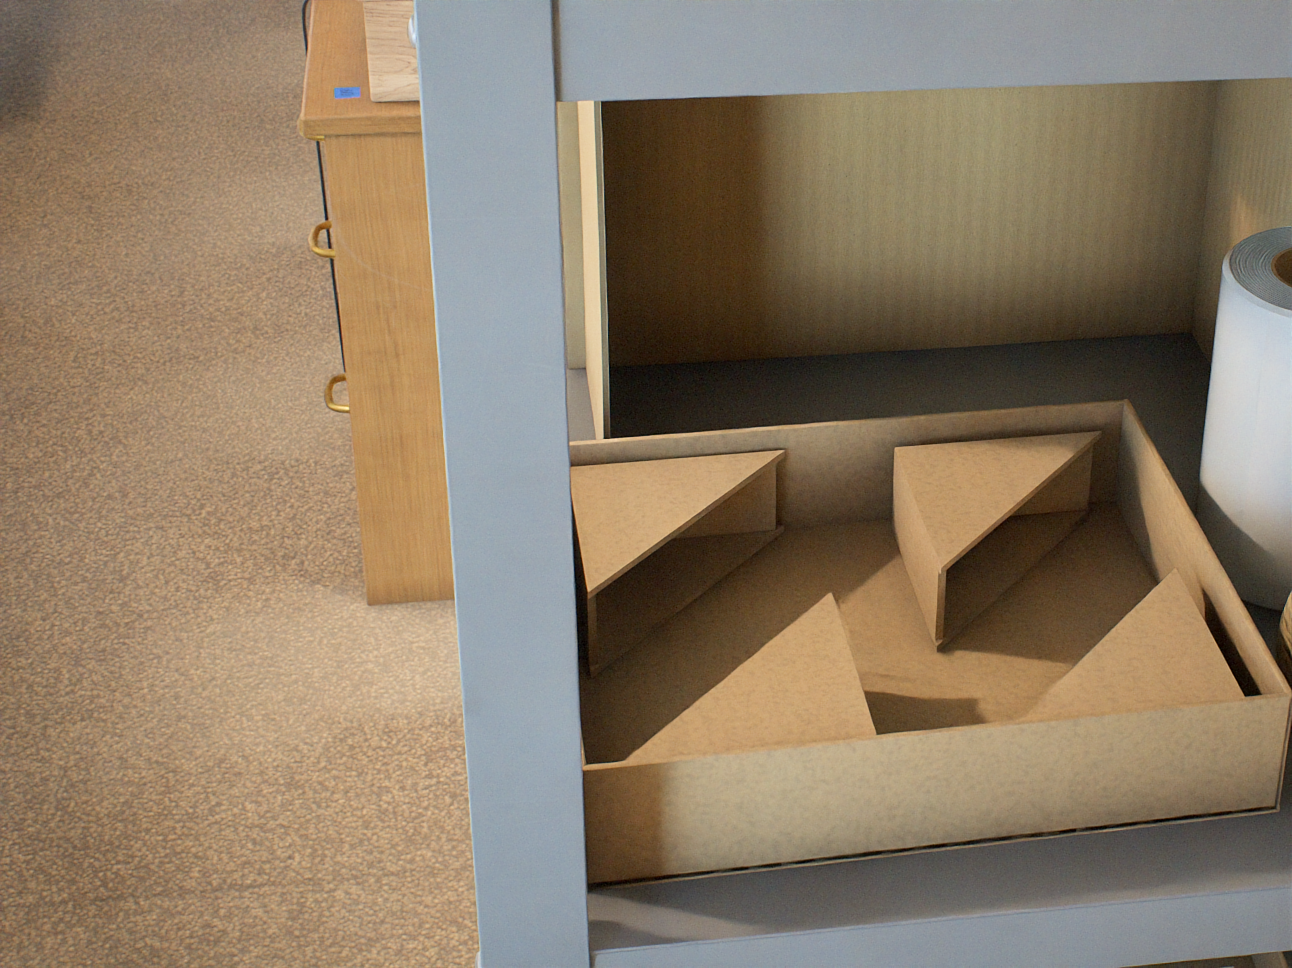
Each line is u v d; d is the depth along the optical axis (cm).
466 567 69.0
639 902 79.3
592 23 61.8
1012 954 80.7
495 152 62.8
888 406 107.3
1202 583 90.2
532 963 76.8
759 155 105.4
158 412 384.4
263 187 455.1
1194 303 113.5
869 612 93.3
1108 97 107.2
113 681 324.8
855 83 63.9
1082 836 83.0
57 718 317.6
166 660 329.2
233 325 409.4
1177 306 113.4
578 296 107.2
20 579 344.0
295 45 514.2
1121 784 82.4
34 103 483.5
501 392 66.3
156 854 295.9
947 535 91.1
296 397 390.0
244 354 401.2
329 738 316.4
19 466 369.2
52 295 415.9
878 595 94.3
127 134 472.8
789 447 96.2
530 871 74.9
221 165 462.5
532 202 63.7
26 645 330.8
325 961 281.4
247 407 386.8
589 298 102.4
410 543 337.9
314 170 462.3
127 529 355.9
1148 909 80.7
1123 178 109.4
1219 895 81.0
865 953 79.4
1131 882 81.1
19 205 444.6
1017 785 81.4
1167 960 82.1
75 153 464.5
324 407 387.7
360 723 319.3
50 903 287.8
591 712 87.3
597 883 79.6
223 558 350.5
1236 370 91.4
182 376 394.3
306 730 317.6
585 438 104.0
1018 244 110.0
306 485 367.9
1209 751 82.5
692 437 95.0
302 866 295.1
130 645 331.8
